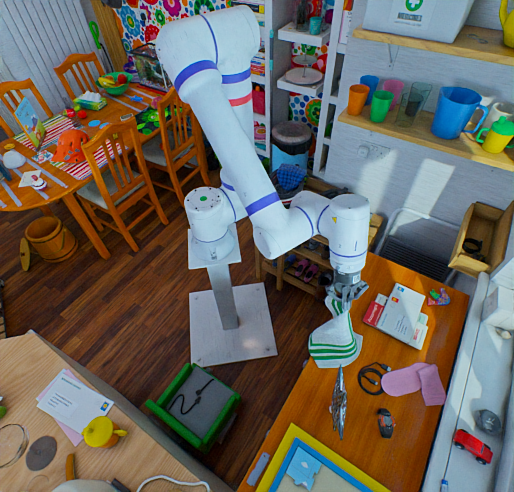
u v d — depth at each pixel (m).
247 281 2.309
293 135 2.298
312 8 2.005
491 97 1.117
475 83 1.115
